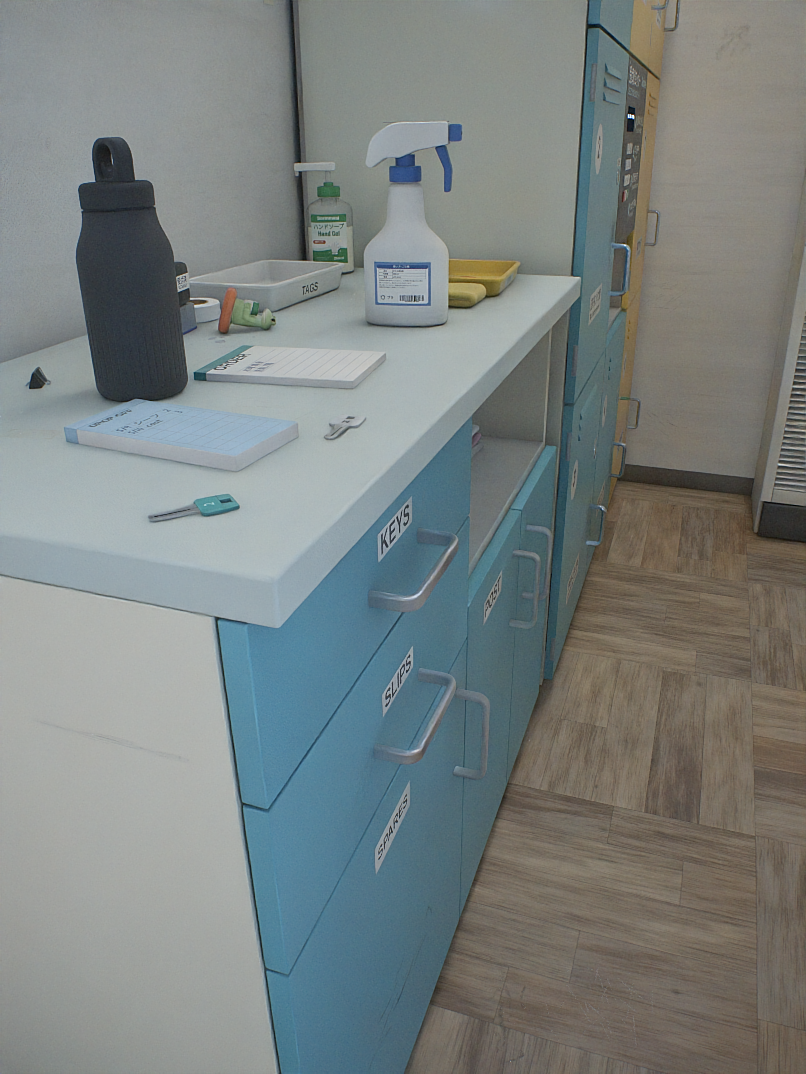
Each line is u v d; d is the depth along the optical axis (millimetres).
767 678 1749
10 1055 764
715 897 1244
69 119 866
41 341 878
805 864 1296
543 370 1306
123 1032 661
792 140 2189
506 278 1125
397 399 676
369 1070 783
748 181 2267
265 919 529
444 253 900
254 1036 594
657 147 2308
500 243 1286
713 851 1327
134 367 658
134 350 653
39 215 848
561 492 1436
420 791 819
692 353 2511
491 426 1374
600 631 1927
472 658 965
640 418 2648
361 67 1243
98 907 590
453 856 1022
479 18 1162
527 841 1356
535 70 1167
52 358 825
